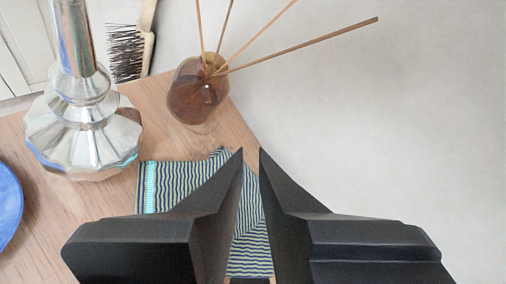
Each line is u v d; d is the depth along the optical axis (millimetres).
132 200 225
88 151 148
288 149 299
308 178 297
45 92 119
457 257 209
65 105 118
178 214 61
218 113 314
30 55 698
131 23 449
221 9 273
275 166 102
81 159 148
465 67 150
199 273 57
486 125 156
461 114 162
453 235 203
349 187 258
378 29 174
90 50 94
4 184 171
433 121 176
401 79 178
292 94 256
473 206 182
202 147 284
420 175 200
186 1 310
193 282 54
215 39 303
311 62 224
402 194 219
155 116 267
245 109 324
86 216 203
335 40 199
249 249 265
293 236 62
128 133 166
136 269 51
